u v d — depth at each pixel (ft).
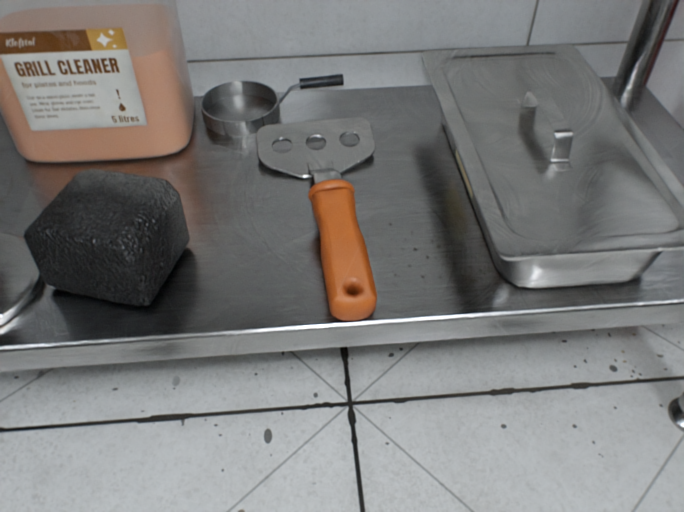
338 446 2.195
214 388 2.366
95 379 2.396
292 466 2.142
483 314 1.656
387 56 2.571
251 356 2.471
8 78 1.894
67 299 1.697
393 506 2.043
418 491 2.078
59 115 1.986
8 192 2.026
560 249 1.516
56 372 2.420
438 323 1.655
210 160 2.146
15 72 1.870
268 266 1.783
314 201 1.786
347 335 1.658
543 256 1.512
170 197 1.671
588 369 2.421
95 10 2.123
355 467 2.139
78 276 1.627
